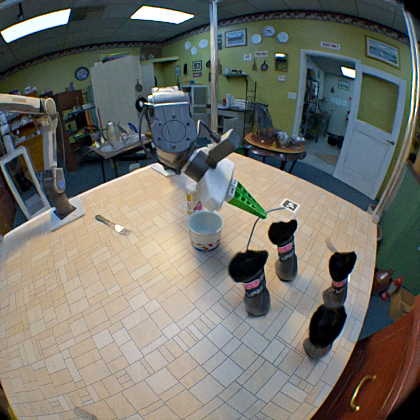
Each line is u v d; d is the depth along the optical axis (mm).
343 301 249
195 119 3465
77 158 2874
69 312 279
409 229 600
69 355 197
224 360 226
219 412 139
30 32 860
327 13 983
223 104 3021
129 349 238
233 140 234
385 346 138
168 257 425
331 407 113
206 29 2732
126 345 244
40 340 199
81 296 318
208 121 3567
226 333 270
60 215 534
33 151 2808
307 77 2991
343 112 4548
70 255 413
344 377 188
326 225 487
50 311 267
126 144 1430
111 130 1296
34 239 450
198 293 345
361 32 802
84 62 2897
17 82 1892
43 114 371
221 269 393
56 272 360
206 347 249
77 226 513
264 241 456
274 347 234
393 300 650
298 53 1864
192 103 3714
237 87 3130
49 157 449
